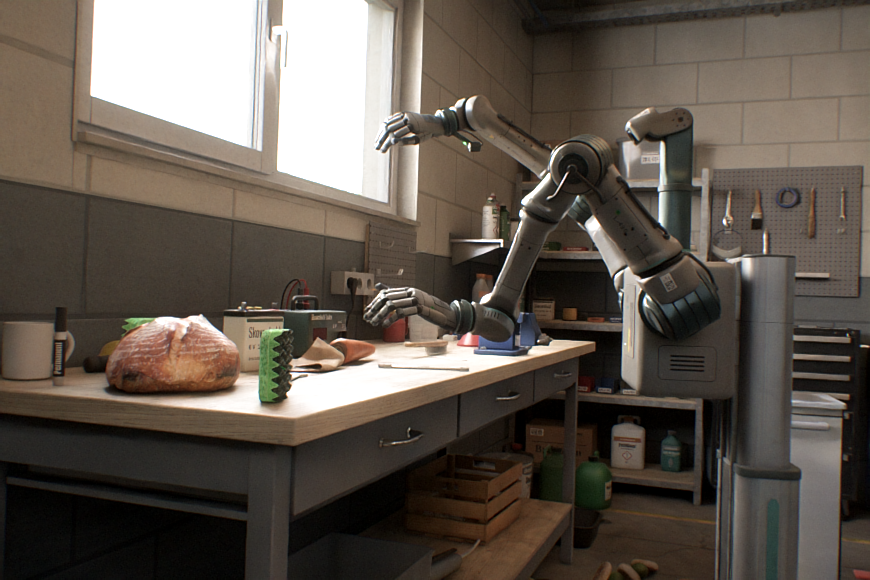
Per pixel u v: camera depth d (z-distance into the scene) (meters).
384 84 3.259
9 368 1.332
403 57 3.291
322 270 2.532
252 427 1.056
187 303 1.909
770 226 4.477
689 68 4.682
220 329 2.036
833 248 4.358
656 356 1.402
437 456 3.409
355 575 2.109
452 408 1.783
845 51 4.388
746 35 4.574
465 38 3.789
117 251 1.688
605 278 4.827
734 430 1.464
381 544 2.089
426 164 3.353
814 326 4.303
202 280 1.960
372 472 1.392
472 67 3.900
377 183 3.258
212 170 1.945
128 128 1.797
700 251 4.231
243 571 2.159
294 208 2.360
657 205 4.726
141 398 1.164
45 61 1.502
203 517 1.988
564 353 2.674
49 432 1.259
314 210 2.473
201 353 1.245
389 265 2.959
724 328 1.388
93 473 1.226
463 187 3.816
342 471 1.284
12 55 1.434
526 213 1.374
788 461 1.418
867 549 3.526
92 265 1.624
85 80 1.676
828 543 2.732
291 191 2.293
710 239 4.614
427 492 2.884
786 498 1.396
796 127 4.466
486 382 1.832
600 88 4.869
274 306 1.675
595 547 3.426
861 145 4.345
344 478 1.291
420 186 3.295
